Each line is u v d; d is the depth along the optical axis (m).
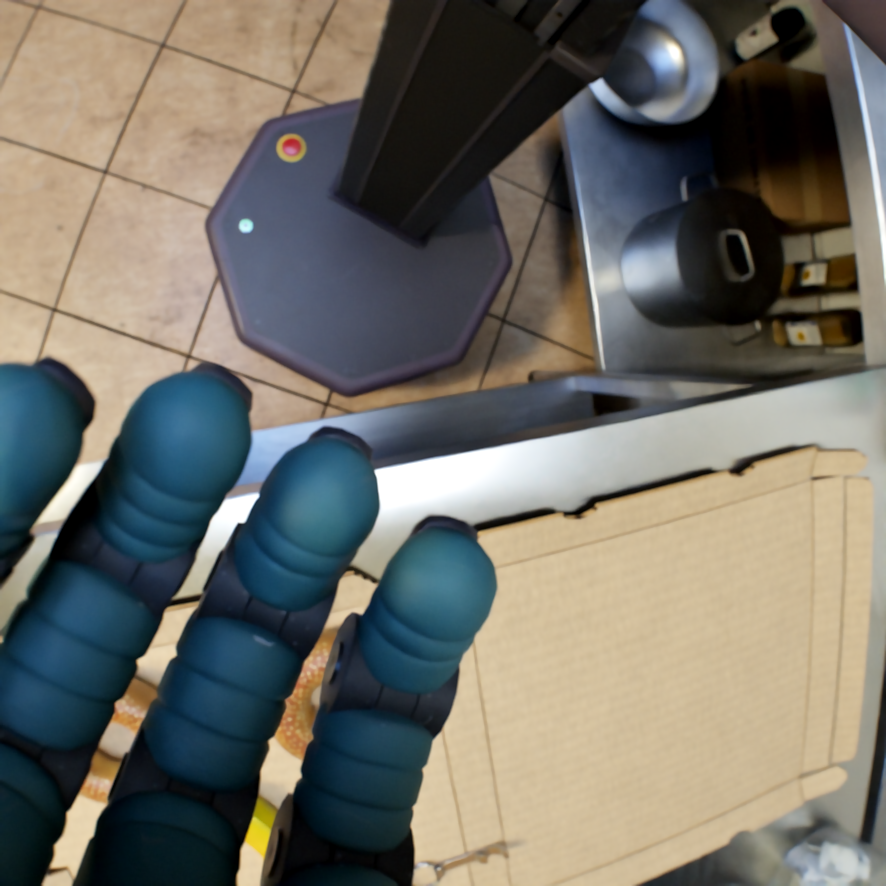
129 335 1.176
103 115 1.105
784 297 1.293
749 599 0.497
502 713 0.451
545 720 0.461
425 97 0.552
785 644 0.515
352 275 1.020
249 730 0.066
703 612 0.485
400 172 0.771
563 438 0.440
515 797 0.464
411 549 0.069
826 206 1.106
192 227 1.179
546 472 0.439
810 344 1.202
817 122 1.083
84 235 1.128
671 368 1.238
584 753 0.474
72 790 0.052
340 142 0.988
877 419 0.518
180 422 0.054
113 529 0.058
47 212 1.103
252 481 1.033
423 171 0.733
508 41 0.413
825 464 0.490
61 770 0.053
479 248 1.065
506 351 1.365
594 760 0.478
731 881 0.551
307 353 1.017
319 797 0.066
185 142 1.154
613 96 1.027
